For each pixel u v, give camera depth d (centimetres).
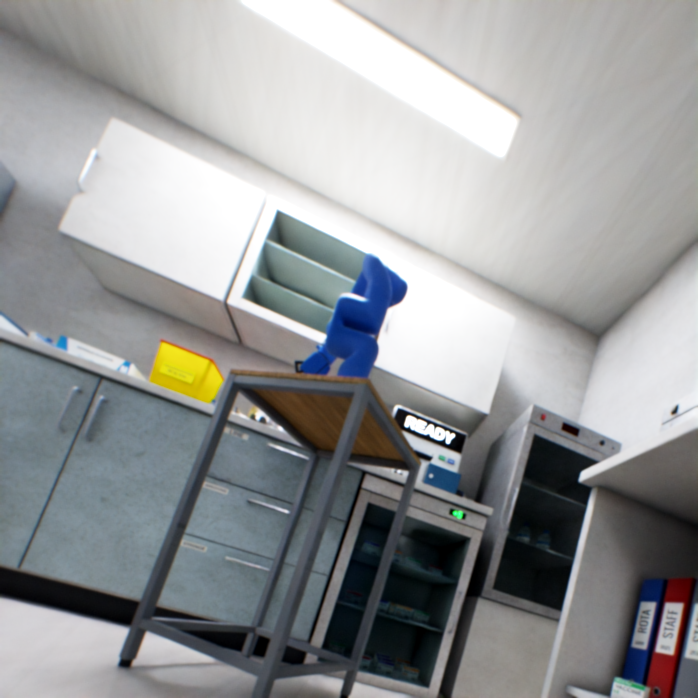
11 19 180.9
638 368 204.8
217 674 111.1
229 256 174.3
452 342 198.8
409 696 154.4
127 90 196.4
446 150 182.8
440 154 185.1
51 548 129.2
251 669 83.9
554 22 136.6
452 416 213.4
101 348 188.5
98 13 169.8
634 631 105.9
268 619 144.5
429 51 152.4
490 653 170.7
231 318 185.8
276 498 148.0
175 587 137.6
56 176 188.0
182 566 138.5
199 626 113.1
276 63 169.3
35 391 130.7
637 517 112.4
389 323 191.0
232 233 175.2
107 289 188.6
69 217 159.7
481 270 238.6
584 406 251.7
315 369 160.2
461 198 201.5
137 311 193.3
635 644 104.2
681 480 94.6
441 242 228.2
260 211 181.0
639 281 217.6
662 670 93.6
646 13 129.3
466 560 165.2
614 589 109.0
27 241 183.5
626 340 225.9
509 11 137.0
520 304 247.8
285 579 146.8
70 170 189.7
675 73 140.1
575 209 191.7
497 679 170.8
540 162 177.1
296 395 107.4
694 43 132.5
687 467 88.3
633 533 111.7
